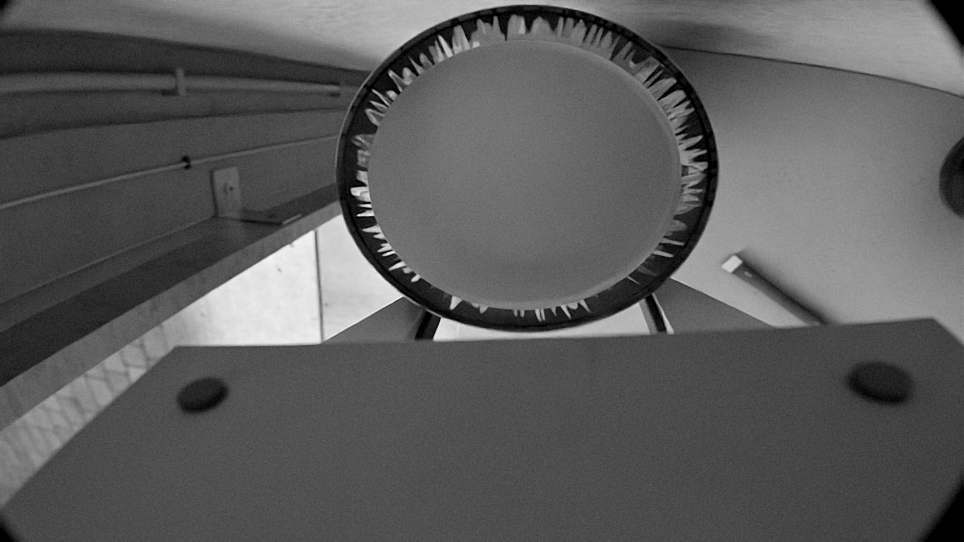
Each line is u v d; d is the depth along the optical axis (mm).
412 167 116
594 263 116
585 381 52
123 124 355
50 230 303
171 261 373
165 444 50
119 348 280
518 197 115
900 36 148
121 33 299
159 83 384
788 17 158
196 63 451
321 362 63
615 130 110
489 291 119
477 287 119
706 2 154
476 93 112
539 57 109
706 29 204
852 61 228
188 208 452
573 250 116
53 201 302
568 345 59
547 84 110
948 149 268
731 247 317
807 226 304
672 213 111
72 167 313
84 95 330
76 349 246
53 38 289
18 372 211
